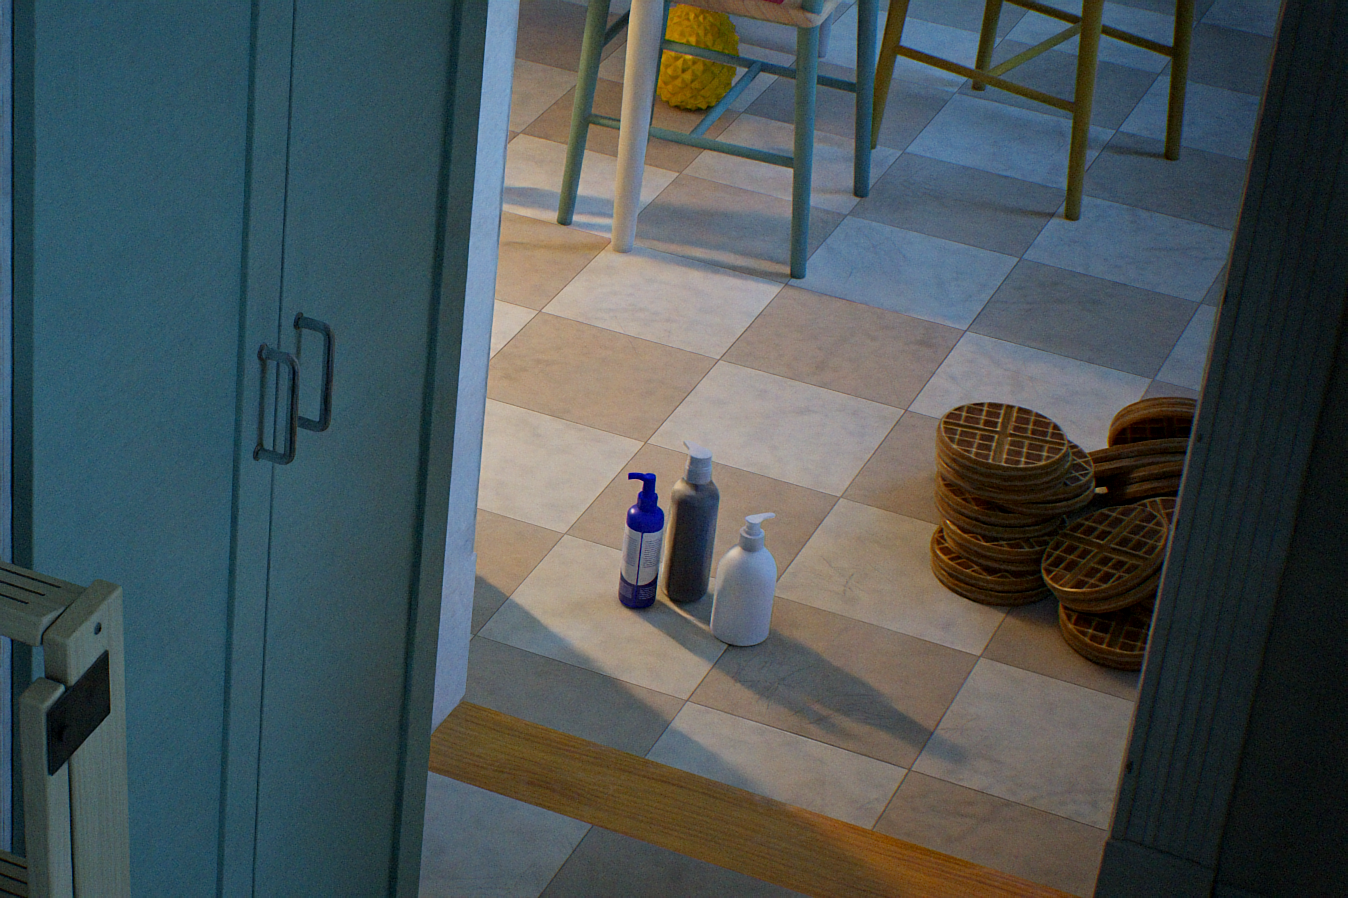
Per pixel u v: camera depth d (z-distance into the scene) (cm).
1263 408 338.8
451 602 410.2
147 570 263.5
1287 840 362.3
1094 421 498.1
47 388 237.5
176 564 268.4
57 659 204.5
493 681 428.7
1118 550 441.0
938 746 421.6
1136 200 566.8
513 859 396.1
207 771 286.3
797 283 532.4
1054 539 449.2
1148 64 619.0
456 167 299.1
